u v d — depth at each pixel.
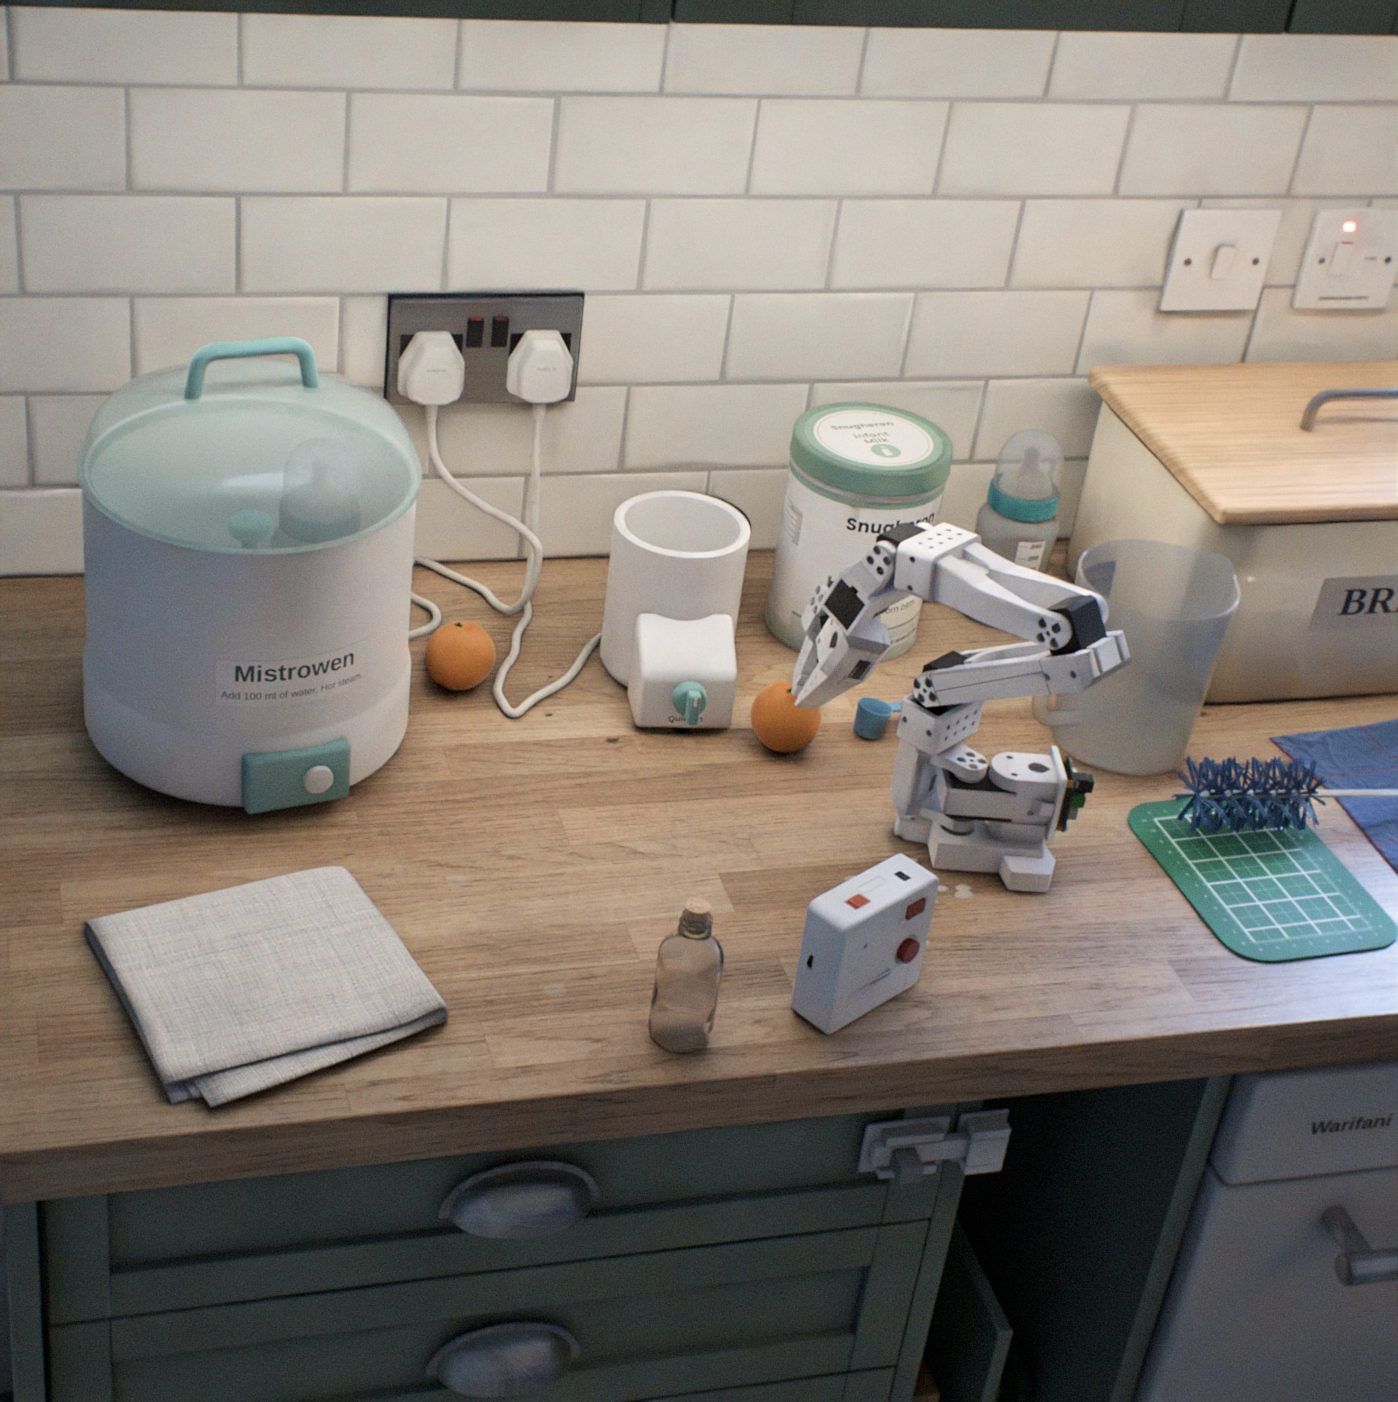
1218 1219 1.633
